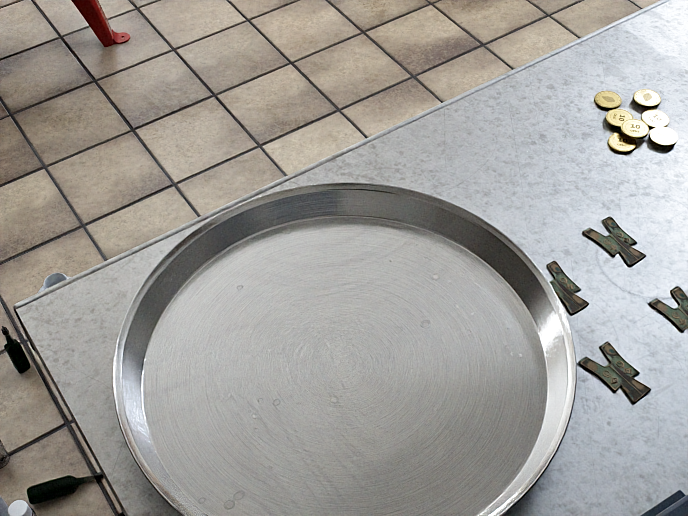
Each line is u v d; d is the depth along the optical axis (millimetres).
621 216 624
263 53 2232
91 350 565
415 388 538
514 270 581
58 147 2038
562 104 698
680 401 532
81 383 550
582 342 560
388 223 621
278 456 513
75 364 559
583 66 726
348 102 2110
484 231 593
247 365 551
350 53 2224
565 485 501
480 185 646
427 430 521
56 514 1486
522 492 475
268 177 1962
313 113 2089
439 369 546
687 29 753
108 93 2151
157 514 496
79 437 1575
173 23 2318
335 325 569
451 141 675
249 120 2079
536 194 639
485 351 554
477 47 2230
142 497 502
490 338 560
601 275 592
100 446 523
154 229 1875
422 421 524
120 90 2157
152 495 503
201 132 2058
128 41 2275
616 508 491
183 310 579
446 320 569
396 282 589
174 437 522
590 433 520
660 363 549
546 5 2328
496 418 524
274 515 490
